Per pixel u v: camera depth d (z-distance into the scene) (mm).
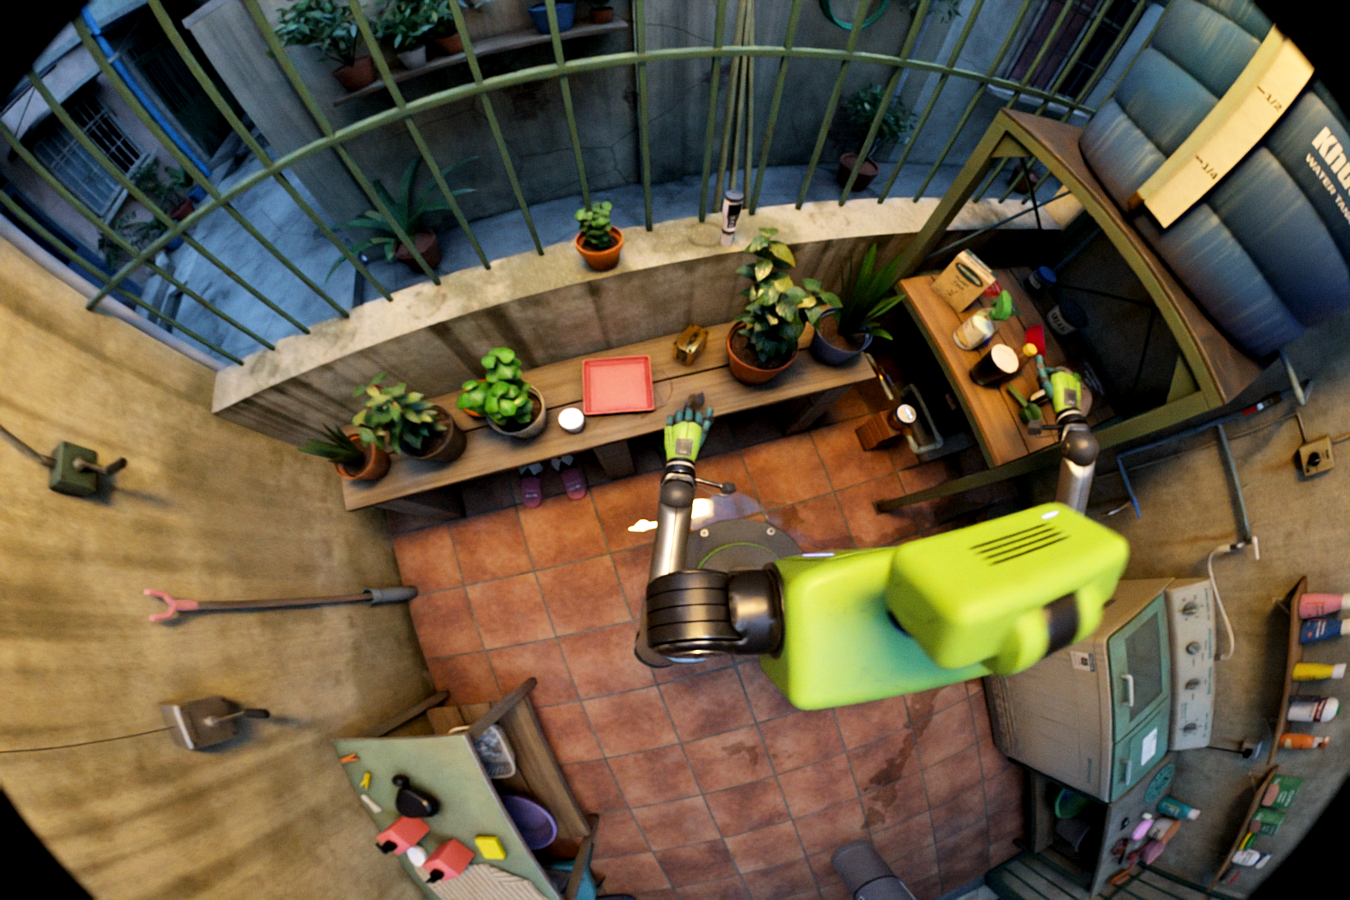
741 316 1073
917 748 1465
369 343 920
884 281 977
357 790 800
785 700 1551
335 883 473
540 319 1060
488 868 743
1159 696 757
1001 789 1354
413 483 1181
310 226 2270
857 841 1316
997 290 1158
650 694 1560
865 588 420
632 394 1249
